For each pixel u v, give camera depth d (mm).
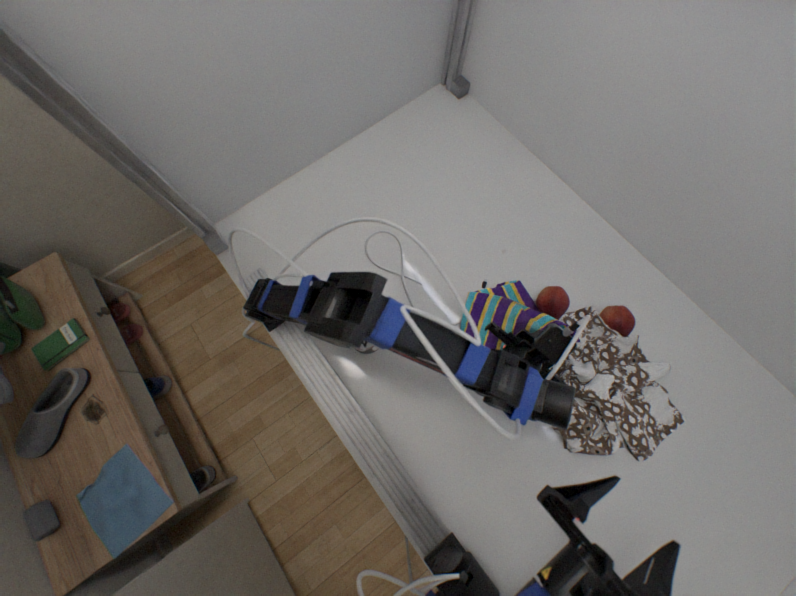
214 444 1426
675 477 672
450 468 678
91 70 463
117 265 1595
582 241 823
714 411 708
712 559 632
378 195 862
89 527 942
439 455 685
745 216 592
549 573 389
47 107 433
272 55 603
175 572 841
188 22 489
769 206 556
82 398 1042
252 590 1038
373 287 374
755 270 631
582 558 375
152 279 1643
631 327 698
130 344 1461
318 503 1362
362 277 386
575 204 853
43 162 1082
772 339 683
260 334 1563
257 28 553
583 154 777
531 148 892
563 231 831
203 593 876
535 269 802
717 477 672
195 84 560
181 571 858
